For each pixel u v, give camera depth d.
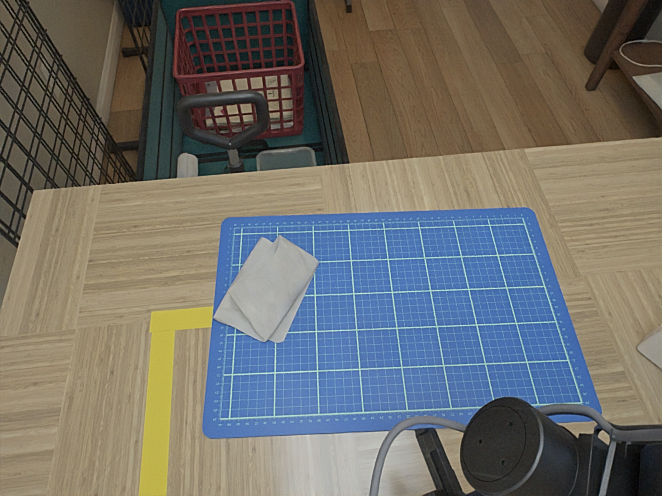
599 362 0.585
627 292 0.636
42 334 0.603
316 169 0.751
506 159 0.763
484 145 1.892
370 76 2.115
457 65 2.157
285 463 0.523
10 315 0.617
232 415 0.547
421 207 0.711
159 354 0.589
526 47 2.228
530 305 0.622
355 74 2.122
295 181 0.738
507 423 0.303
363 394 0.560
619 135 1.924
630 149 0.775
